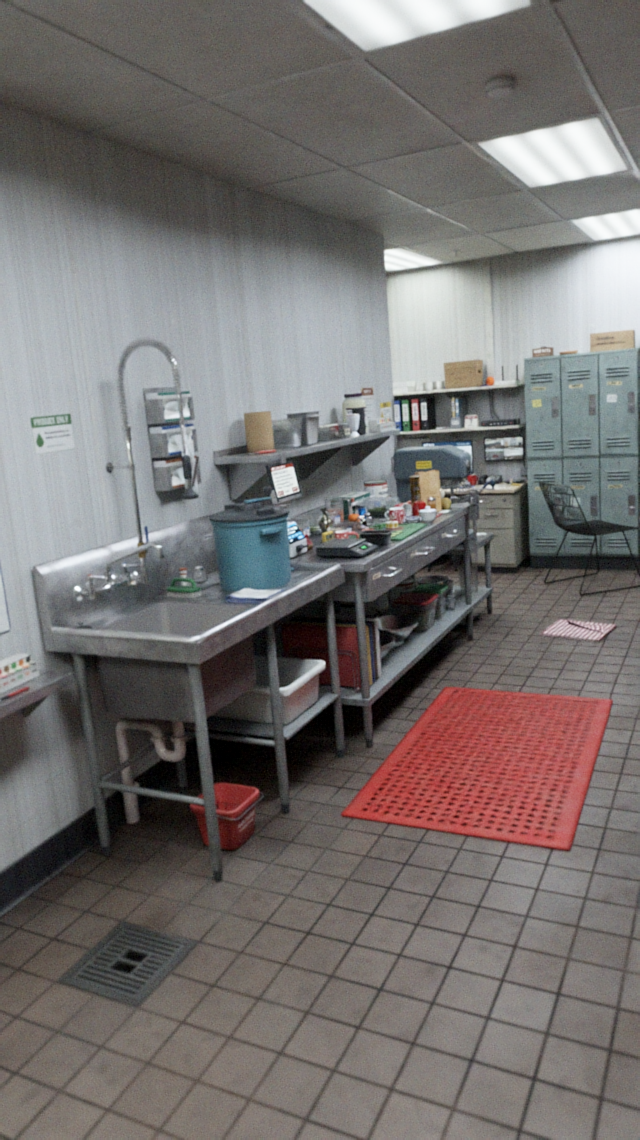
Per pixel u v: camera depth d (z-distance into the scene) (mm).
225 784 3355
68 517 3186
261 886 2946
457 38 2646
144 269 3566
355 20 2453
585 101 3365
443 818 3281
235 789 3335
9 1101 2107
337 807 3461
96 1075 2167
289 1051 2193
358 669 4069
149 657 2858
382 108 3249
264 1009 2352
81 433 3241
